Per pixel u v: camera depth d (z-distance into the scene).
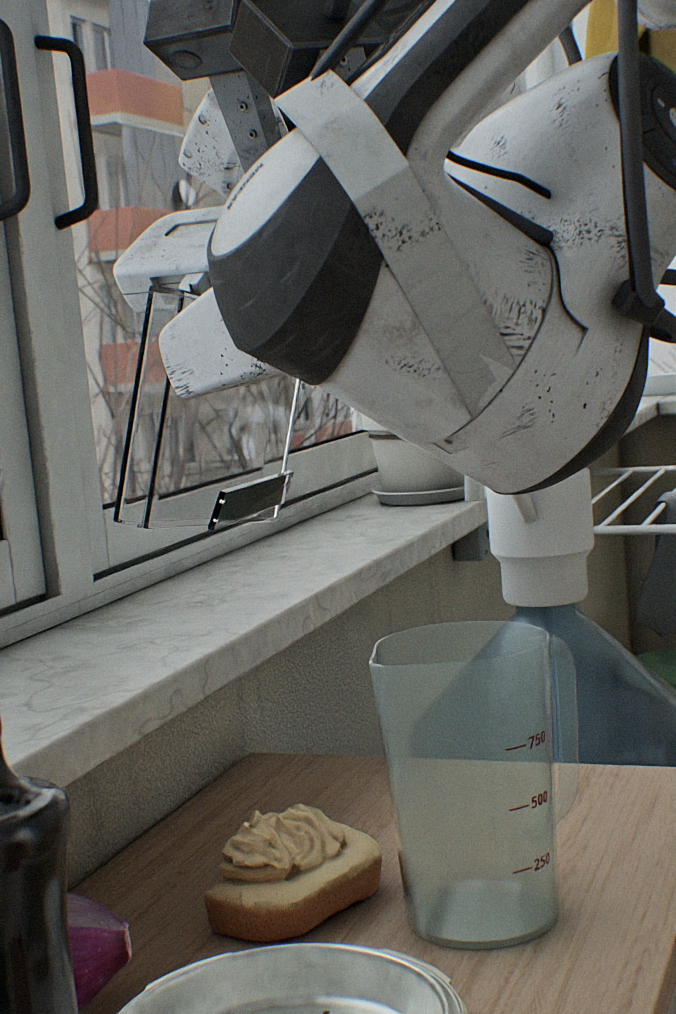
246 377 0.669
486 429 0.537
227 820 1.040
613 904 0.837
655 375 3.065
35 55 1.085
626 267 0.537
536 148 0.554
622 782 1.049
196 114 0.942
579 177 0.541
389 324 0.506
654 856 0.904
